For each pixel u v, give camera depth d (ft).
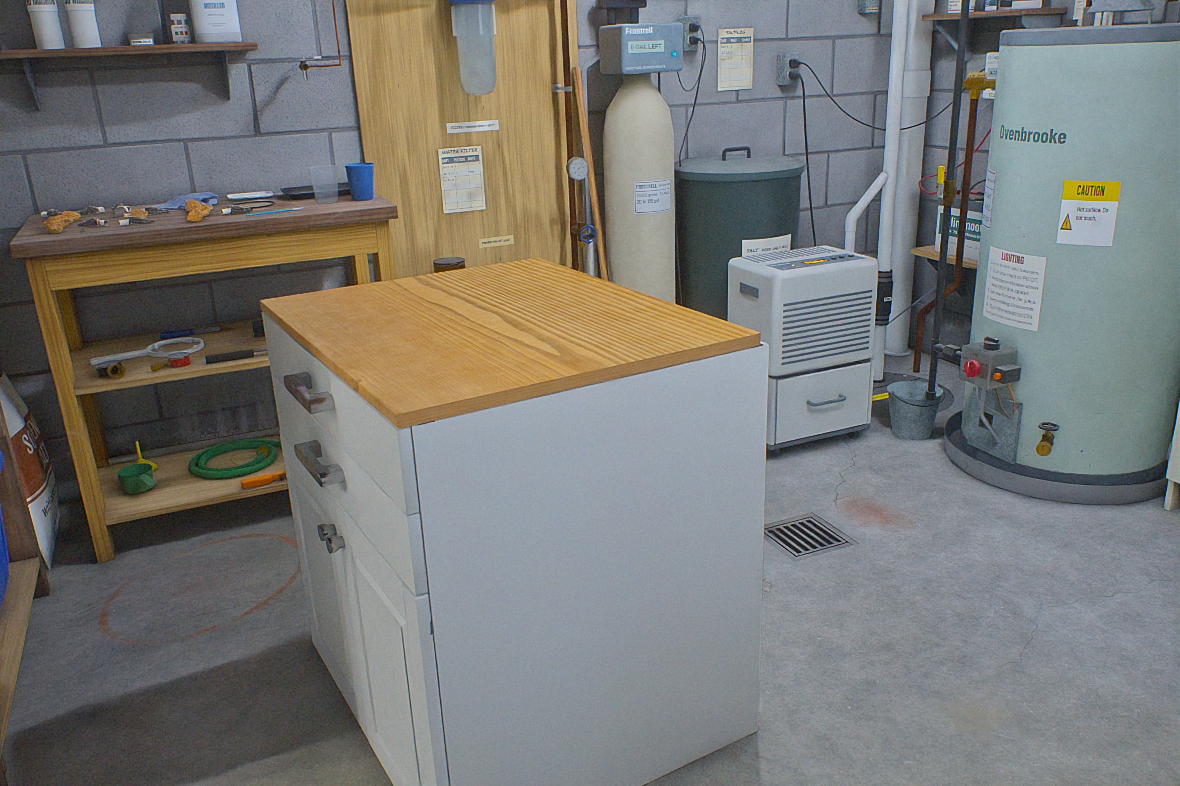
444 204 10.026
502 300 5.871
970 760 5.614
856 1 11.372
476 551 4.478
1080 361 8.291
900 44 10.470
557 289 6.087
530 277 6.437
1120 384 8.288
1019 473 8.879
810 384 9.569
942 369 12.133
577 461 4.634
